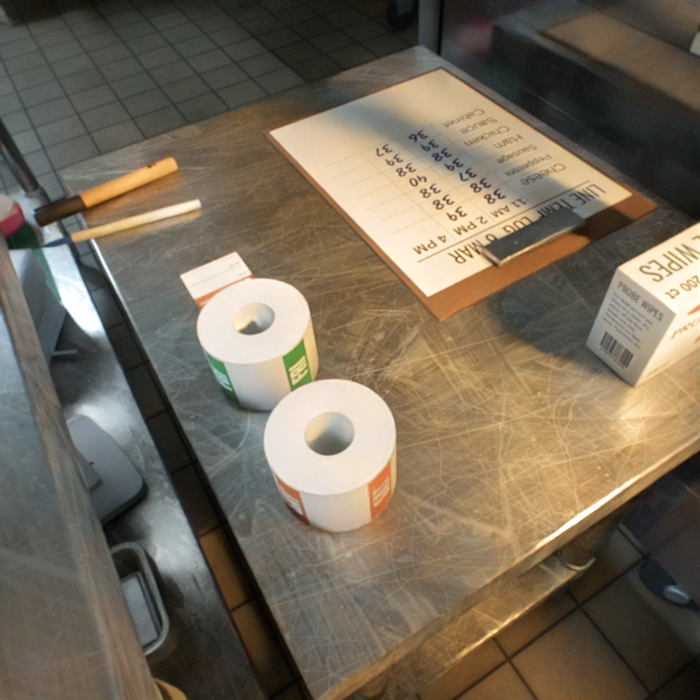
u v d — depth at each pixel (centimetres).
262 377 35.7
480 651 95.7
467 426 37.0
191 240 49.5
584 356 39.8
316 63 222.6
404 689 75.4
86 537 22.4
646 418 36.6
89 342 109.1
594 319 41.8
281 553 32.6
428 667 76.8
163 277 46.9
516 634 96.9
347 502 30.1
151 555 83.5
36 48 244.1
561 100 61.5
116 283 46.8
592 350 39.9
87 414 99.1
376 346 41.4
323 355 41.1
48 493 21.9
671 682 91.5
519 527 32.8
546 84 62.3
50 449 23.6
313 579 31.7
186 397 39.5
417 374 39.7
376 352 41.0
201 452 36.9
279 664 96.1
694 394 37.5
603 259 45.4
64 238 49.6
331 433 34.0
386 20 242.2
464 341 41.2
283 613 30.7
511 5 61.6
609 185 50.4
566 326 41.5
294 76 217.3
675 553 79.8
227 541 109.4
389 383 39.3
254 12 254.3
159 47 238.4
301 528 33.5
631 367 37.2
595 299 42.9
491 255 45.0
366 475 29.6
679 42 47.9
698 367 38.8
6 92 222.0
